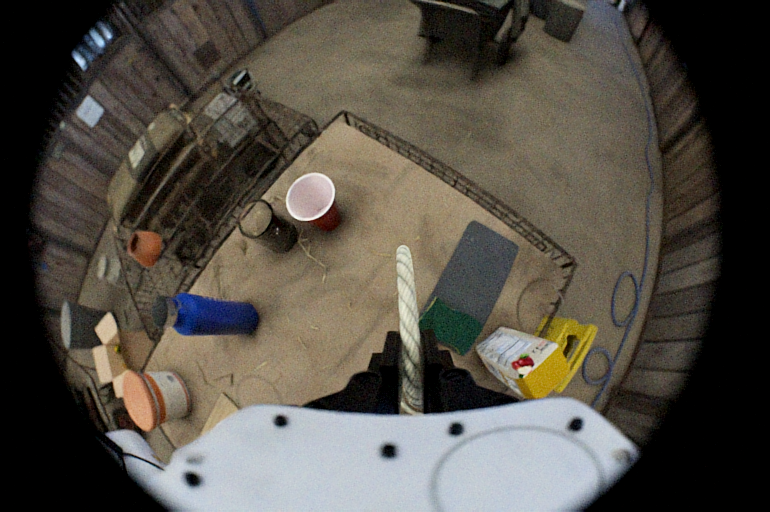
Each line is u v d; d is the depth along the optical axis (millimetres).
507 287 448
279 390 427
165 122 901
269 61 2156
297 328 471
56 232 1093
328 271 504
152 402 299
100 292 1496
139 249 546
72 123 908
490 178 1385
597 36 2001
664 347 610
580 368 932
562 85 1618
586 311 1039
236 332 414
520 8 1164
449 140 1507
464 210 513
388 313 462
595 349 933
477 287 454
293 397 420
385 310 465
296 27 2410
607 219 1188
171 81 1723
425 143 1518
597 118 1463
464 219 507
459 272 468
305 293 494
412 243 503
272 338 468
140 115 1621
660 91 1252
